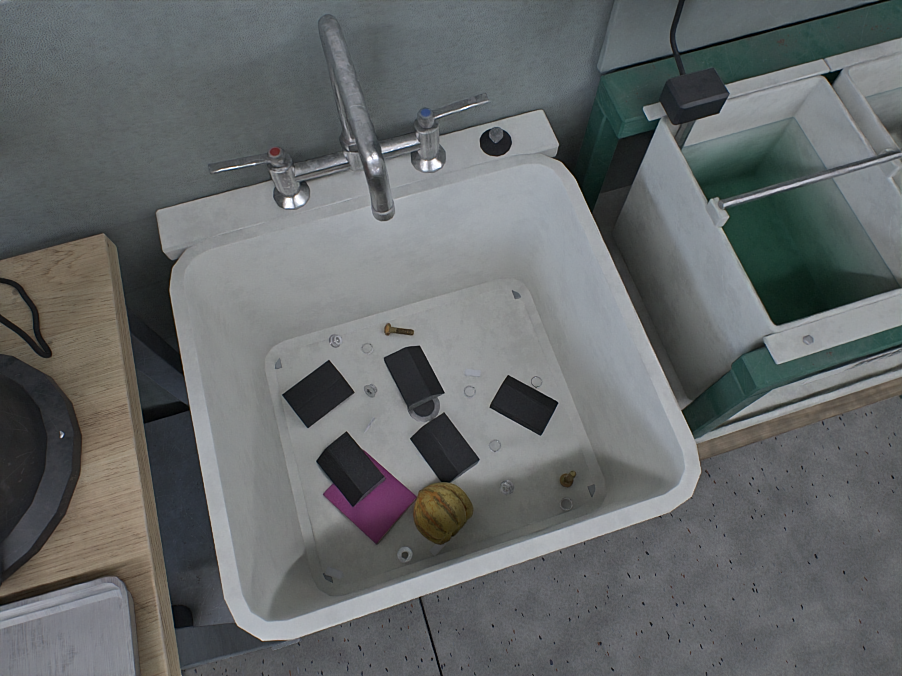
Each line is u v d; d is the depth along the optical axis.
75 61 0.690
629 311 0.868
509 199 1.016
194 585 1.398
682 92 0.847
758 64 0.935
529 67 0.909
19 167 0.794
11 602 0.744
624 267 1.182
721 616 1.527
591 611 1.533
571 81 0.963
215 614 1.377
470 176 0.945
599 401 1.023
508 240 1.120
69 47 0.674
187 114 0.800
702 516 1.608
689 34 0.914
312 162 0.887
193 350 0.852
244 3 0.690
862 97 0.905
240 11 0.697
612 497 1.039
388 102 0.886
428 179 0.944
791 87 0.917
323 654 1.503
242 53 0.745
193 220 0.922
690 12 0.875
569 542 0.764
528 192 1.007
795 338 0.778
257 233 0.914
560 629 1.519
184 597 1.390
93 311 0.873
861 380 1.104
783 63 0.935
